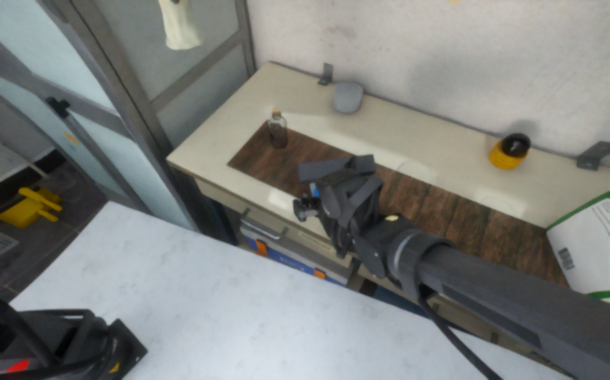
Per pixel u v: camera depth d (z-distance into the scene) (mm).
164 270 548
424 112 807
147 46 635
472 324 591
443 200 642
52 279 544
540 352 202
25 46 679
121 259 561
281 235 685
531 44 598
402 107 805
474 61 660
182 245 574
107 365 425
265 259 556
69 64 641
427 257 288
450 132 753
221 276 540
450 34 645
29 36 635
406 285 304
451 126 764
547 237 594
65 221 1606
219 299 519
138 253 567
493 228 605
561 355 191
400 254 303
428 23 650
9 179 1651
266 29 864
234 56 880
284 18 811
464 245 587
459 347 244
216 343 482
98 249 573
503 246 584
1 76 879
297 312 505
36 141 1677
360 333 487
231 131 768
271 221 717
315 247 700
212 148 738
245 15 845
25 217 1620
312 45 827
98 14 537
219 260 557
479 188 662
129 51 607
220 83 875
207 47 778
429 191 655
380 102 817
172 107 758
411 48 704
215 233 1201
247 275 541
